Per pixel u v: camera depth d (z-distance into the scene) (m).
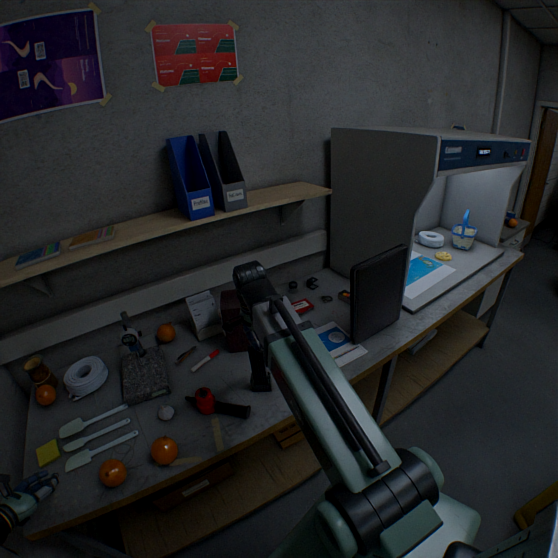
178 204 1.045
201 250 1.242
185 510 1.106
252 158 1.190
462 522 0.390
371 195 1.203
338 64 1.194
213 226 1.227
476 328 2.086
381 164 1.098
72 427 0.775
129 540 0.958
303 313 1.304
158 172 1.004
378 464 0.322
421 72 1.482
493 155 1.124
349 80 1.264
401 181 1.048
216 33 0.875
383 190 1.138
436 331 2.046
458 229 1.968
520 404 1.681
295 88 1.145
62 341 0.985
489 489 1.252
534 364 1.962
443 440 1.557
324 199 1.500
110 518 1.175
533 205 3.361
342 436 0.372
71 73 0.690
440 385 1.920
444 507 0.419
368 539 0.279
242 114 1.080
